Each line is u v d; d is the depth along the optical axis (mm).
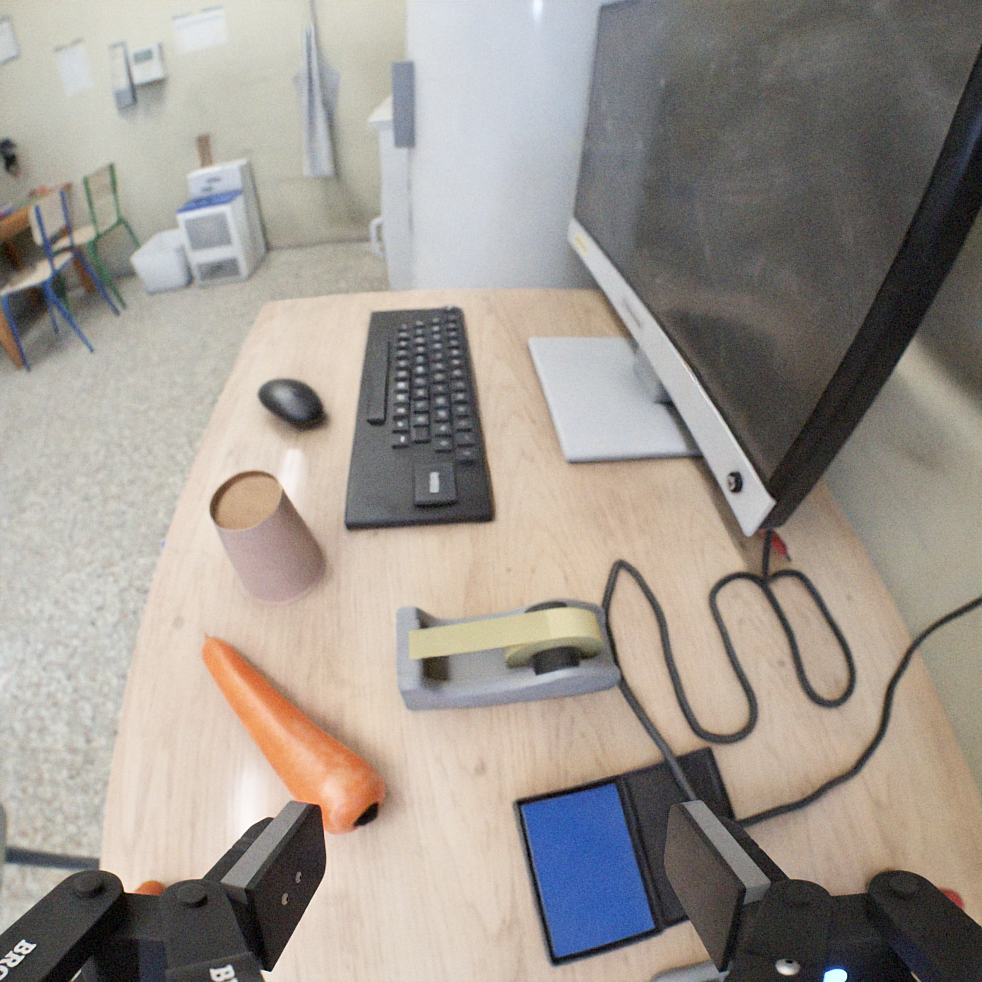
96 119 1735
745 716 302
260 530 299
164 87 1738
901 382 364
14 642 935
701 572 387
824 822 242
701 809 87
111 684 922
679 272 361
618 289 491
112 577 1121
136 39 1486
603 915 207
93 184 1742
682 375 377
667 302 389
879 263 168
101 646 983
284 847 73
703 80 265
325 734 261
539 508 428
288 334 611
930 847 212
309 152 2110
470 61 546
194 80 1761
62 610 1029
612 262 503
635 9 324
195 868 214
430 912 216
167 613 335
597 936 198
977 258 252
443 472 426
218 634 329
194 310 2136
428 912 216
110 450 1453
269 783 261
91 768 775
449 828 253
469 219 743
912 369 348
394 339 580
